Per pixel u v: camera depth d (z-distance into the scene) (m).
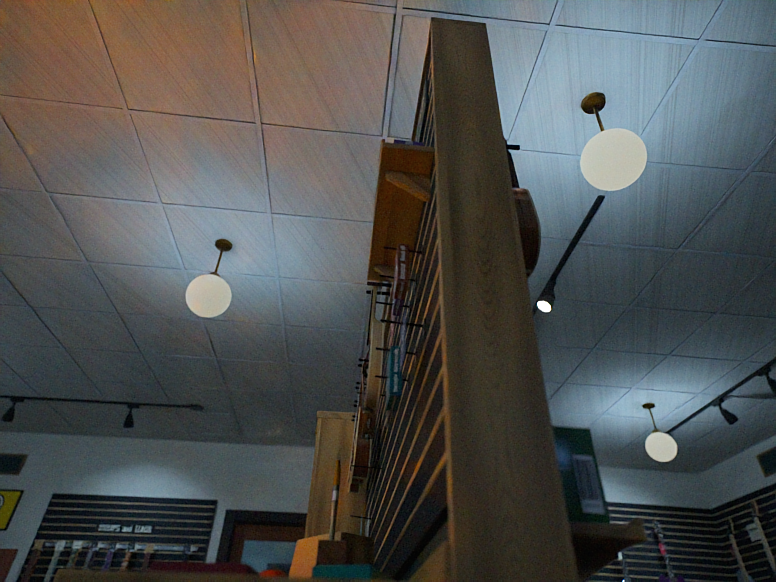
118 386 5.027
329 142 2.634
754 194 2.842
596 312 3.789
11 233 3.272
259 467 6.073
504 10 2.094
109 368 4.724
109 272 3.568
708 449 5.903
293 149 2.677
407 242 1.532
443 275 0.984
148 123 2.578
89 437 6.094
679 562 5.917
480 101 1.334
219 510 5.765
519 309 0.955
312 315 3.931
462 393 0.843
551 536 0.728
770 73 2.287
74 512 5.609
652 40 2.175
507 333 0.921
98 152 2.735
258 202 2.988
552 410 5.199
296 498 5.913
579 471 0.897
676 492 6.400
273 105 2.472
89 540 5.470
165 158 2.751
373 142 2.625
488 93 1.359
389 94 2.401
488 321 0.932
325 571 0.828
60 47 2.281
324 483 3.073
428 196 1.272
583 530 0.797
